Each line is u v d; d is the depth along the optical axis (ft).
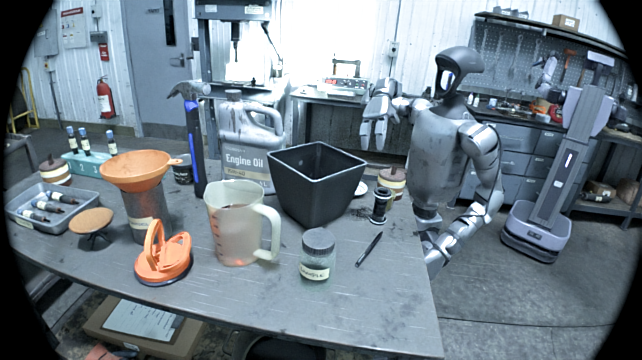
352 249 2.152
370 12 8.478
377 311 1.663
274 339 3.476
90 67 10.551
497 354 4.187
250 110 2.533
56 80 11.035
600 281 5.664
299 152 2.566
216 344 3.340
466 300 5.217
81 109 11.496
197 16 7.742
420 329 1.563
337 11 8.598
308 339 1.482
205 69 8.437
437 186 2.808
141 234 1.923
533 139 6.995
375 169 8.761
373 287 1.831
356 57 9.127
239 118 2.510
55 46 10.072
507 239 6.684
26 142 3.451
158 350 3.005
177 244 1.904
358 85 8.140
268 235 2.225
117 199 2.480
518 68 8.315
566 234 5.925
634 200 7.324
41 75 11.028
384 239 2.292
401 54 8.886
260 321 1.541
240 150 2.585
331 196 2.197
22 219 1.921
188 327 3.335
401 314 1.652
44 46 9.810
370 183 3.177
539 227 6.135
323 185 2.031
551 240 5.903
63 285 4.573
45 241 1.860
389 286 1.847
